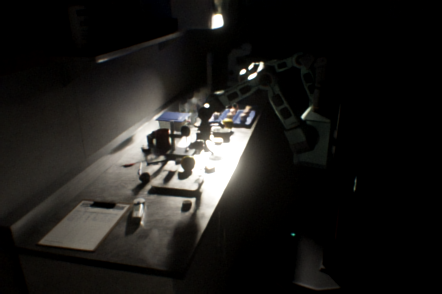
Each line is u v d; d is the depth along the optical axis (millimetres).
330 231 2072
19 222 1344
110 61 1976
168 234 1393
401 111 4906
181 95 2928
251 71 2139
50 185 1579
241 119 2530
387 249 2767
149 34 2055
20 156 1412
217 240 1711
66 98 1650
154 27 2225
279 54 4968
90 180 1767
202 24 2709
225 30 4352
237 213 2343
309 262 2245
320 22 4717
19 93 1380
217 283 1926
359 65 4807
